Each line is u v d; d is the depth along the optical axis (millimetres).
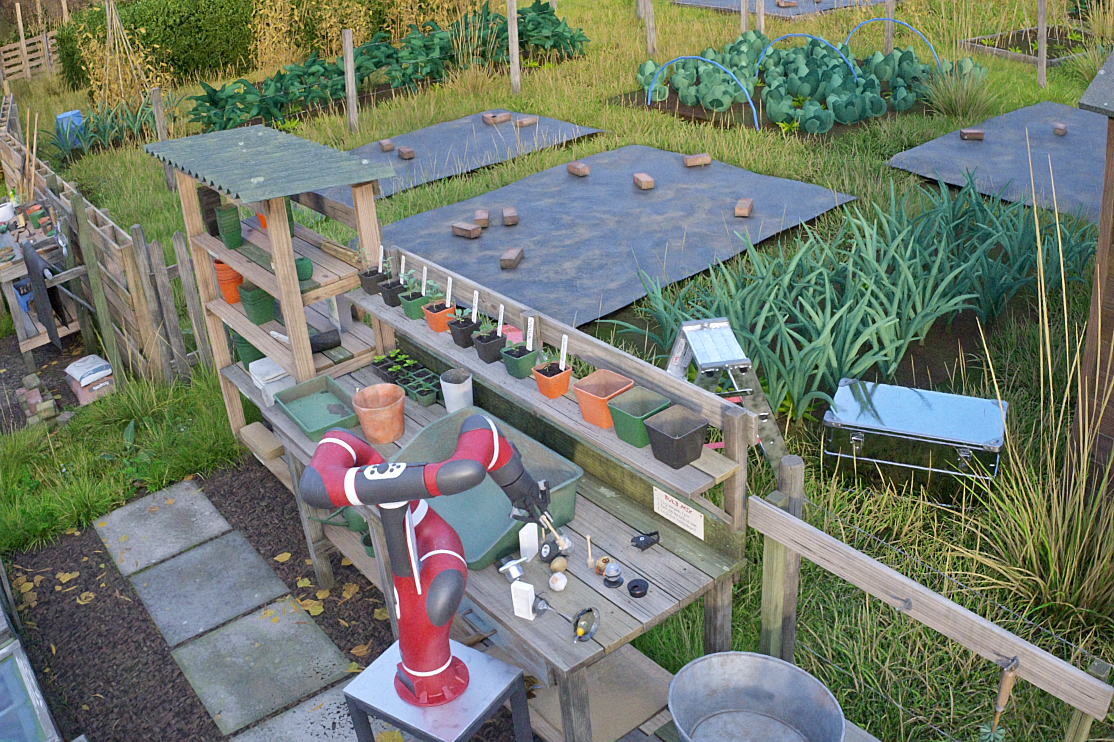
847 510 4301
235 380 4946
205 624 4097
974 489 4340
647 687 3276
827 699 2579
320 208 4491
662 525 3112
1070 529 3936
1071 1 15764
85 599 4257
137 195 10017
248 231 4718
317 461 2514
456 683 2763
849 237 7340
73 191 6771
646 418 2819
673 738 2793
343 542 4119
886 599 2434
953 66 10629
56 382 6275
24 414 5909
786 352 4938
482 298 3646
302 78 12113
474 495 3319
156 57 14466
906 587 2365
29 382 6026
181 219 8850
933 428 4369
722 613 3042
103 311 5617
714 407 2850
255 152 4278
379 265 3978
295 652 3932
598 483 3336
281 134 4703
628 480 3227
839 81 10243
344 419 3715
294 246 4464
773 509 2674
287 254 3869
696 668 2740
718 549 2978
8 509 4884
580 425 3005
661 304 5774
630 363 3088
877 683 3478
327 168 3998
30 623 4105
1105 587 3379
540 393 3189
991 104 10441
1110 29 14281
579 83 12550
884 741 3253
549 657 2643
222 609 4183
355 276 4141
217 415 5624
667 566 2938
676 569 2923
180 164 4149
